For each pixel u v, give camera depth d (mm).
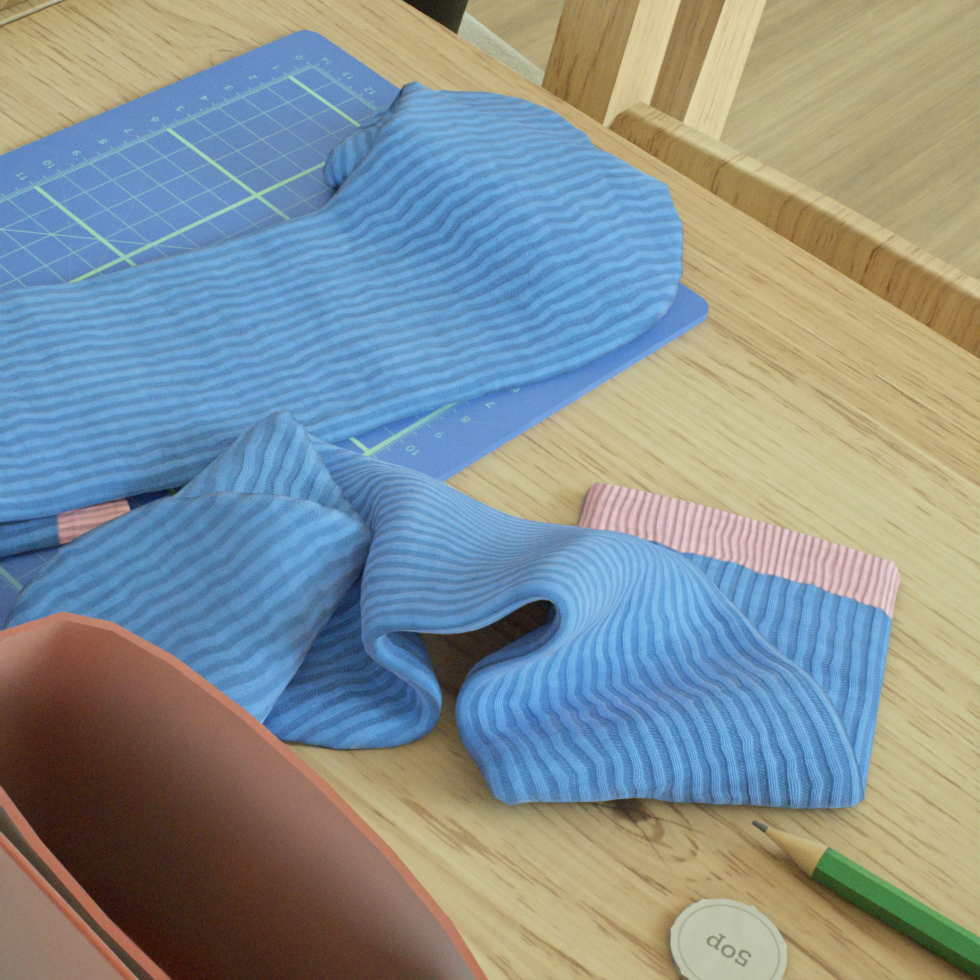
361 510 546
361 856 395
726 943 486
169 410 571
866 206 2009
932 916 492
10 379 565
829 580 569
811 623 556
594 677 525
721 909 492
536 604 554
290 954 433
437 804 504
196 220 640
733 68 1180
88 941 365
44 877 379
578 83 863
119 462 551
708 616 546
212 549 511
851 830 517
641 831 507
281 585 506
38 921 377
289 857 418
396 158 640
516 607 488
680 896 496
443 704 526
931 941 491
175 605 505
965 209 2029
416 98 659
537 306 621
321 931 421
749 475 601
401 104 656
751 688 515
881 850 514
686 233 676
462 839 498
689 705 509
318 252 628
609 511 575
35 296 593
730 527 577
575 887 493
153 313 600
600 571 503
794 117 2097
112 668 423
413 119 648
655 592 534
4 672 418
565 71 865
